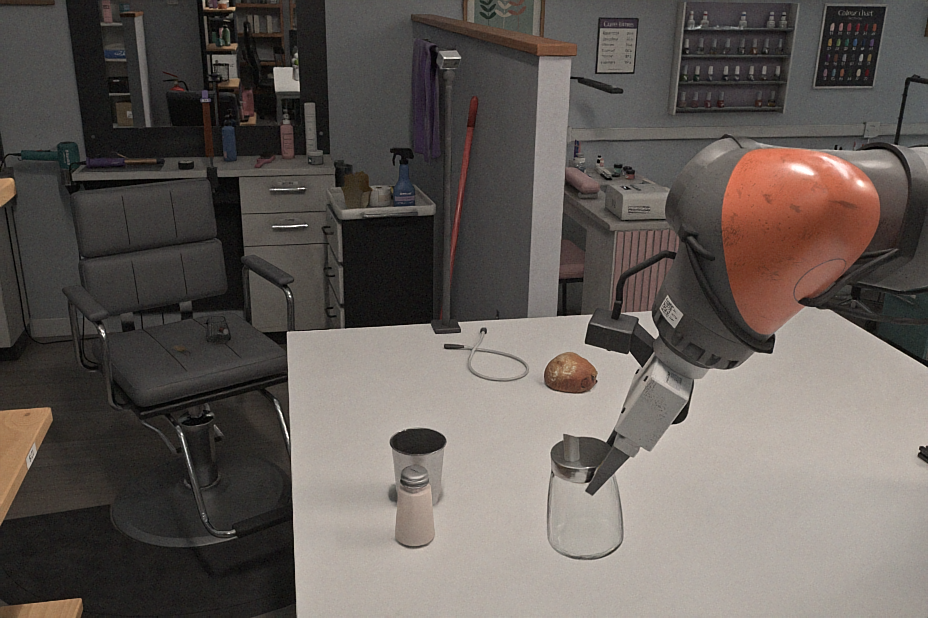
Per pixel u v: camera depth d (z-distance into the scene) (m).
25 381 3.788
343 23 4.053
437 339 1.963
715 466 1.461
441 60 1.800
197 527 2.754
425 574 1.182
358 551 1.227
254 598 2.469
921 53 4.685
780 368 1.842
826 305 0.815
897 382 1.786
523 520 1.305
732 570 1.201
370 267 3.397
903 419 1.632
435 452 1.291
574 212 3.974
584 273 3.838
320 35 4.025
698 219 0.736
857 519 1.321
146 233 2.841
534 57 2.220
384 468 1.438
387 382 1.747
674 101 4.423
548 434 1.556
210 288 2.993
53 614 1.171
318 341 1.941
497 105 2.620
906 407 1.679
